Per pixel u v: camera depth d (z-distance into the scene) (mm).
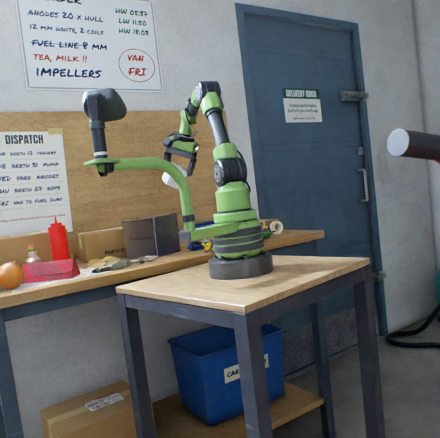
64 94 1869
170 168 1029
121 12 2007
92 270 1398
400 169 3138
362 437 1875
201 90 1248
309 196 2679
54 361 1837
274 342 1904
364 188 2957
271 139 2520
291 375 2573
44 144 1812
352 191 2891
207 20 2264
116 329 1986
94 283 1313
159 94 2113
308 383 2454
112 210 1970
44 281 1348
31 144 1784
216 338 2091
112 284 1346
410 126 3211
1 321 1200
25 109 1784
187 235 1049
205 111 1247
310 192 2683
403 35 3180
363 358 1231
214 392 1755
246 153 2393
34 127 1791
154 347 2087
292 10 2587
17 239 1489
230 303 908
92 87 1933
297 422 2062
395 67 3122
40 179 1803
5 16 1743
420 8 3206
